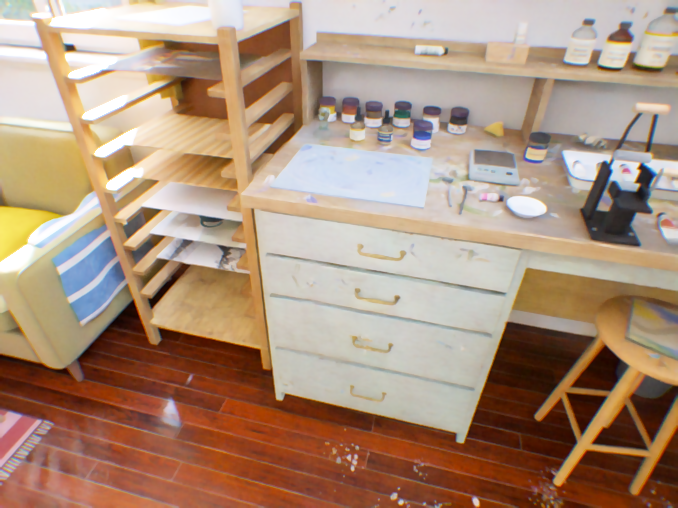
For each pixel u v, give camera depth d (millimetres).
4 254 1520
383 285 1155
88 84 1847
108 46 1787
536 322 1972
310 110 1483
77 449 1479
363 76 1547
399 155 1285
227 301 1885
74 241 1496
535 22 1328
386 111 1311
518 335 1939
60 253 1444
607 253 941
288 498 1362
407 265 1096
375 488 1391
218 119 1580
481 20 1359
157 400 1639
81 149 1328
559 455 1491
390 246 1075
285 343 1401
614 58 1189
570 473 1441
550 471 1445
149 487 1382
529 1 1301
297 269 1198
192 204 1543
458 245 1025
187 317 1803
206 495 1365
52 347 1489
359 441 1520
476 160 1218
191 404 1628
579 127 1470
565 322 1932
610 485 1411
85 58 1758
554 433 1557
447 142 1388
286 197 1080
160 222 1657
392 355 1308
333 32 1461
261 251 1223
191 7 1392
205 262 1648
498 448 1507
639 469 1340
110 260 1667
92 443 1498
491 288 1074
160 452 1476
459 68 1256
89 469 1425
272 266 1215
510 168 1189
